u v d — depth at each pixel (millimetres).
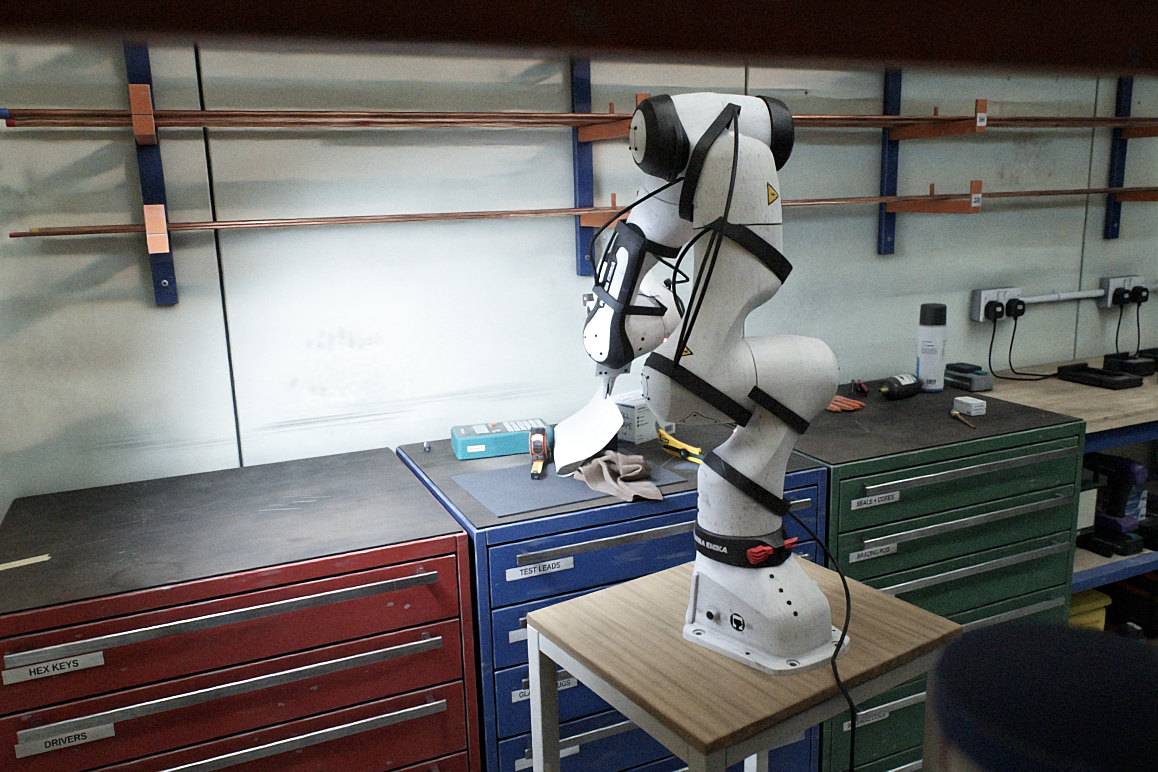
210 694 1306
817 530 1756
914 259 2465
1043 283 2682
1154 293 2892
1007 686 243
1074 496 2045
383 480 1723
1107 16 291
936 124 2183
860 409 2156
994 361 2657
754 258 1103
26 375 1660
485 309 1994
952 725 240
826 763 1877
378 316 1901
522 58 1927
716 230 1101
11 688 1225
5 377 1647
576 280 2070
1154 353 2644
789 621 1118
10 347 1642
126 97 1646
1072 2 284
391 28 203
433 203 1906
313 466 1824
